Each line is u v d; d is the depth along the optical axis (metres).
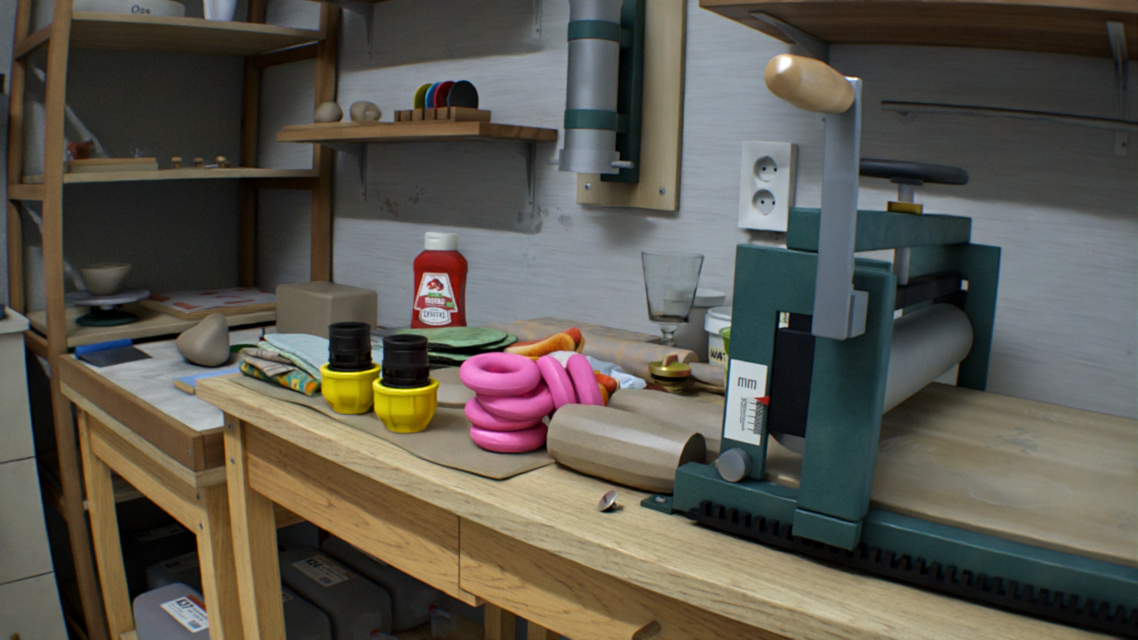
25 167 1.675
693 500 0.644
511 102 1.559
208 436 1.049
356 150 1.834
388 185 1.812
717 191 1.307
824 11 0.933
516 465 0.757
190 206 2.049
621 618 0.641
